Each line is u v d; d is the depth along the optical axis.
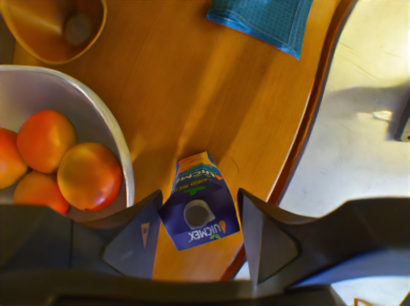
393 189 0.338
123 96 0.264
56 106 0.237
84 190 0.179
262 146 0.285
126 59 0.255
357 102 0.298
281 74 0.266
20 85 0.194
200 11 0.245
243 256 0.372
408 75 0.292
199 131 0.278
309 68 0.265
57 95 0.223
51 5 0.207
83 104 0.230
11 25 0.189
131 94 0.265
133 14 0.241
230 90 0.269
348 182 0.329
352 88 0.293
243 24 0.236
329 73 0.287
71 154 0.186
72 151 0.190
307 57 0.262
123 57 0.254
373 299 0.393
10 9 0.190
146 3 0.239
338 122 0.304
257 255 0.095
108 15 0.239
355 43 0.277
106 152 0.208
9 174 0.185
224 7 0.221
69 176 0.177
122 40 0.249
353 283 0.384
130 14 0.241
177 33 0.251
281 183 0.352
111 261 0.059
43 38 0.208
